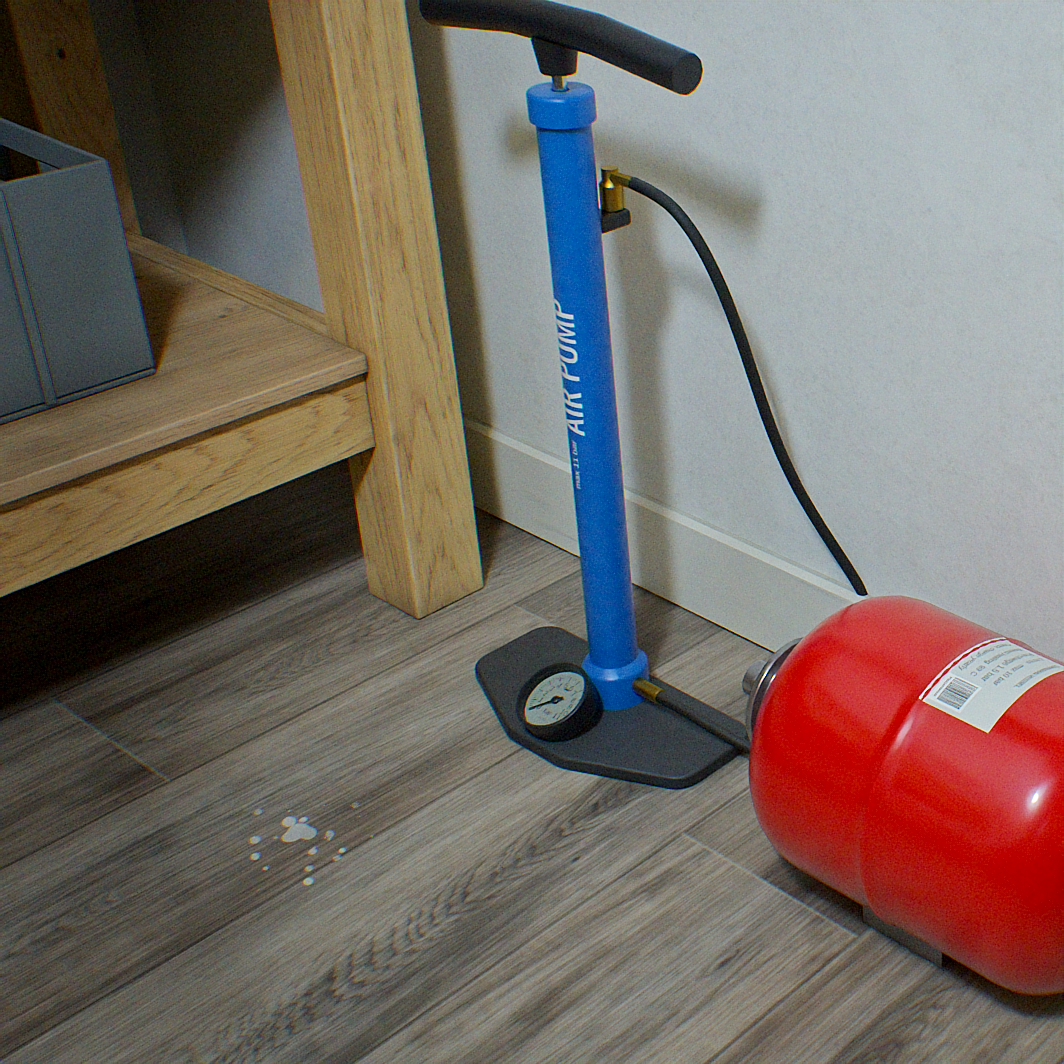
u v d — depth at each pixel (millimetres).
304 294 1793
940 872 1083
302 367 1417
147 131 1837
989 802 1069
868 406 1339
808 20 1237
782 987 1172
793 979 1178
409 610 1552
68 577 1605
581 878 1262
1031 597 1303
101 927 1219
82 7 1647
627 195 1427
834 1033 1138
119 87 1802
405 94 1381
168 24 1765
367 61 1348
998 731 1091
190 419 1338
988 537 1309
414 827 1309
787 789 1152
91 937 1211
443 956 1195
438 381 1487
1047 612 1298
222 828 1307
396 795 1341
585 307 1267
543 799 1338
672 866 1274
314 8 1313
